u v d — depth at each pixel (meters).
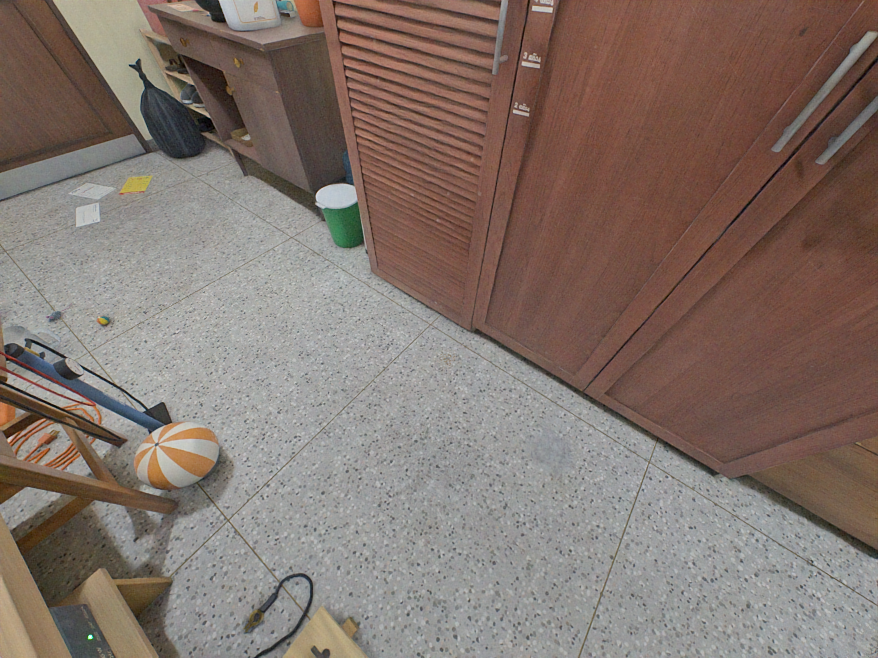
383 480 1.062
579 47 0.595
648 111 0.594
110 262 1.613
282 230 1.817
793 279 0.622
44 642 0.192
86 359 1.284
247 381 1.255
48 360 1.275
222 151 2.328
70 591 0.867
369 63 0.884
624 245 0.777
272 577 0.901
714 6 0.474
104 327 1.379
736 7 0.463
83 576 0.886
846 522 0.936
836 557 0.983
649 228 0.720
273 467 1.072
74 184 2.006
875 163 0.476
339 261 1.683
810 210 0.549
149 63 2.053
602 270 0.855
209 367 1.285
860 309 0.591
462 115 0.811
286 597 0.877
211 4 1.280
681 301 0.773
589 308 0.960
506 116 0.745
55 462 1.049
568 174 0.751
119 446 1.093
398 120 0.941
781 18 0.446
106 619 0.661
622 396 1.113
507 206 0.897
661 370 0.945
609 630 0.863
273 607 0.864
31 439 1.095
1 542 0.222
